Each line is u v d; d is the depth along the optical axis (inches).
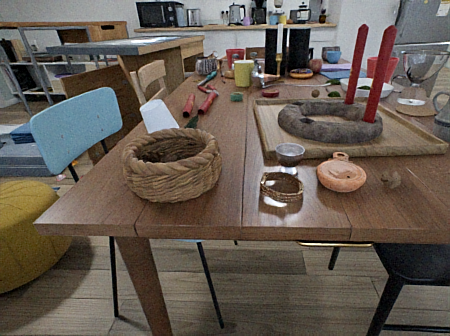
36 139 25.55
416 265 25.08
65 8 135.35
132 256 18.95
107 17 136.36
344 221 14.04
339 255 48.41
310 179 17.72
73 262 48.45
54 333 37.63
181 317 39.01
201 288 43.15
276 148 17.77
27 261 41.51
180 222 14.29
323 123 22.65
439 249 26.71
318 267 46.21
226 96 36.88
